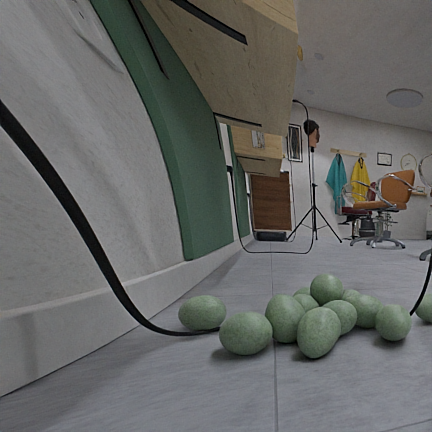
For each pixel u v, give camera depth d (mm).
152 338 461
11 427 305
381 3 3161
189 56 1031
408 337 485
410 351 430
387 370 370
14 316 348
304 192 5633
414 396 315
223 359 390
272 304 434
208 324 467
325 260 1597
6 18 491
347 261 1591
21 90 451
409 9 3199
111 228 496
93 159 503
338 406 294
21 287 375
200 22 882
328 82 4514
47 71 502
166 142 740
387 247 3054
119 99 635
